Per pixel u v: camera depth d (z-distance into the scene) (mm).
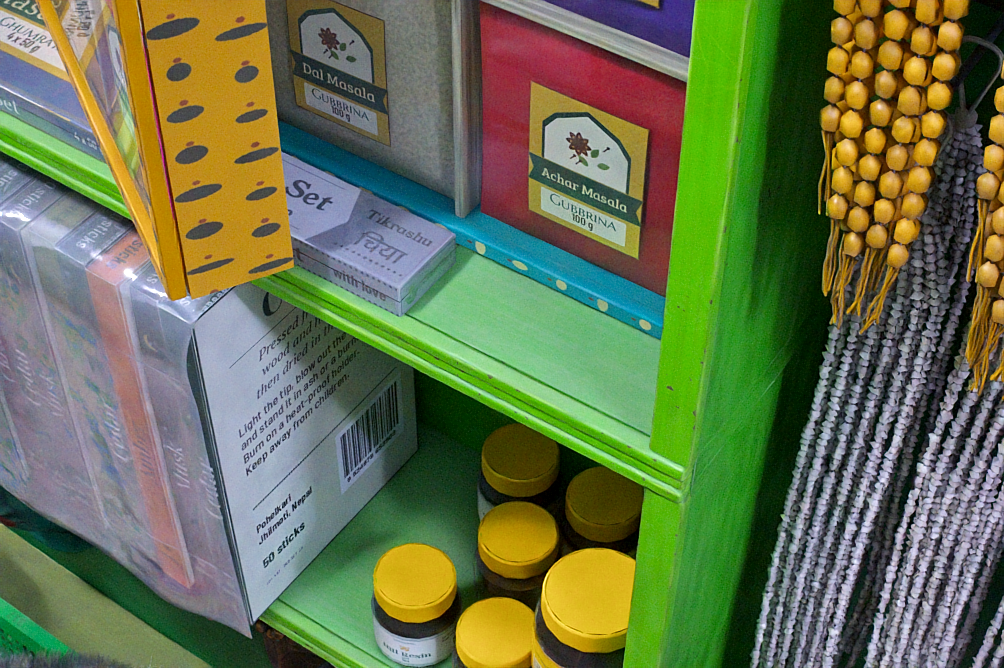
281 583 992
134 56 601
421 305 724
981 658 745
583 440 687
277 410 897
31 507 1417
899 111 519
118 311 823
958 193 653
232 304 813
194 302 799
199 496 908
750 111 537
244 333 835
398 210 739
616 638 809
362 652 970
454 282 734
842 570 783
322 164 774
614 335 711
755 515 803
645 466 672
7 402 1002
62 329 885
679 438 649
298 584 1004
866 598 861
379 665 963
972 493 681
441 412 1074
